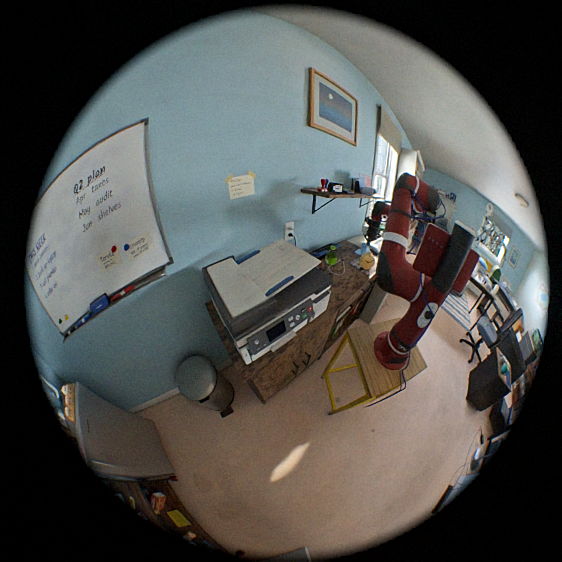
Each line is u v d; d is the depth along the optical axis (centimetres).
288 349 57.5
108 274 32.2
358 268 100.7
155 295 54.2
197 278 67.1
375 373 51.7
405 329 46.1
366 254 92.1
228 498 30.4
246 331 41.6
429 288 36.1
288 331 51.2
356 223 144.5
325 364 122.0
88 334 26.8
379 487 30.2
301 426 82.7
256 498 34.7
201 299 74.0
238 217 66.5
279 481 48.2
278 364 65.5
